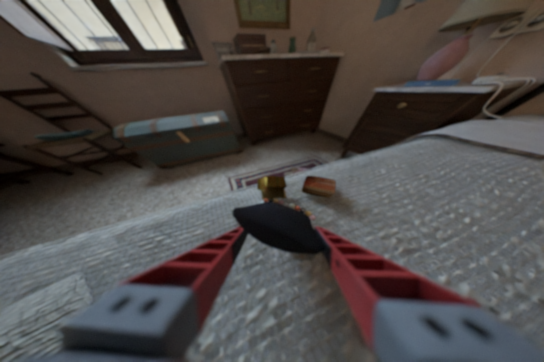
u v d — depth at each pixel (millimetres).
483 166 215
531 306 93
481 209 151
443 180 204
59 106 905
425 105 521
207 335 88
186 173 1085
